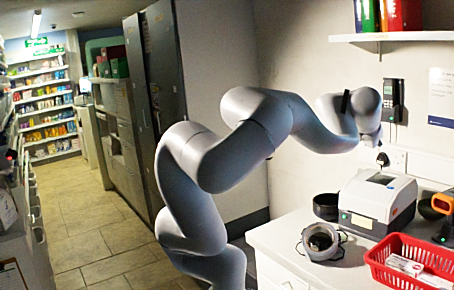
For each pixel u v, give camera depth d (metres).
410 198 1.057
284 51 1.742
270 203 2.189
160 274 2.498
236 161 0.527
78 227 3.345
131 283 2.409
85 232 3.232
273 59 1.832
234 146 0.520
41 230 2.428
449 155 1.097
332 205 1.268
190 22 1.682
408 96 1.207
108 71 2.878
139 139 2.746
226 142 0.518
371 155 1.377
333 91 1.531
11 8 3.044
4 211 1.411
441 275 0.812
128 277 2.484
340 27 1.399
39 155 5.685
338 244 1.011
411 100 1.200
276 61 1.815
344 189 1.101
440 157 1.102
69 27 5.590
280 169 2.017
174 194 0.602
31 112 5.468
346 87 1.460
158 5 1.746
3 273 1.348
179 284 2.364
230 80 1.874
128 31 2.269
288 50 1.715
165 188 0.605
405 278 0.746
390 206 0.959
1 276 1.344
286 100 0.635
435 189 1.188
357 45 1.189
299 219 1.247
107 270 2.586
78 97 5.306
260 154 0.549
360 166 1.497
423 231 1.039
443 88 1.071
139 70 2.239
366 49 1.222
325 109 0.748
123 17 5.587
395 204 0.979
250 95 0.571
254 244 1.166
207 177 0.516
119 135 3.154
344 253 1.004
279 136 0.556
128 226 3.294
